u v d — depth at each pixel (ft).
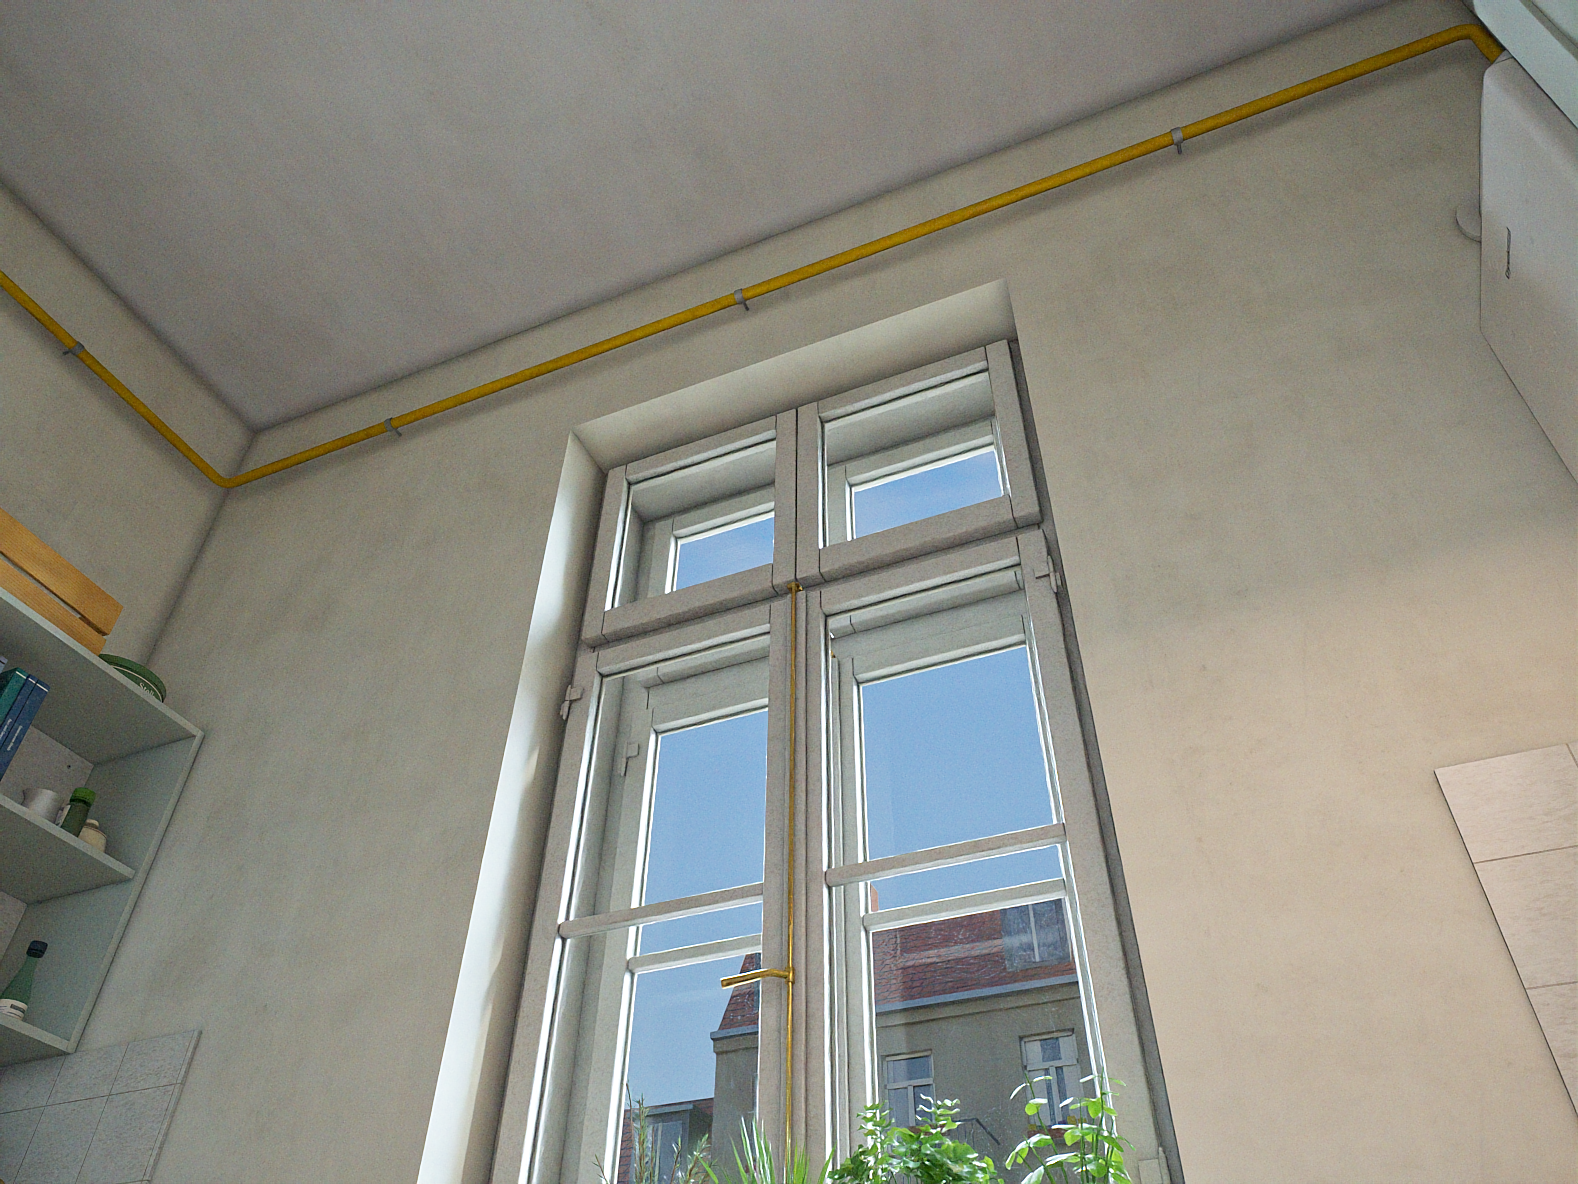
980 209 8.349
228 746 8.234
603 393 9.142
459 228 9.577
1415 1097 4.086
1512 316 5.246
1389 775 4.820
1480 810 4.565
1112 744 5.426
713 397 8.789
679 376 8.855
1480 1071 4.056
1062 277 7.729
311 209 9.461
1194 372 6.700
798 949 5.841
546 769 7.438
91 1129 6.466
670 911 6.367
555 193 9.334
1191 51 8.448
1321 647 5.304
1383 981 4.353
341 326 10.312
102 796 8.360
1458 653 5.025
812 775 6.524
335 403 10.946
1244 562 5.757
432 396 10.256
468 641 7.873
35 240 9.452
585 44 8.452
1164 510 6.162
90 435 9.462
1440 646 5.078
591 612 8.184
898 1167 4.714
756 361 8.563
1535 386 5.201
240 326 10.323
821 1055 5.486
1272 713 5.200
